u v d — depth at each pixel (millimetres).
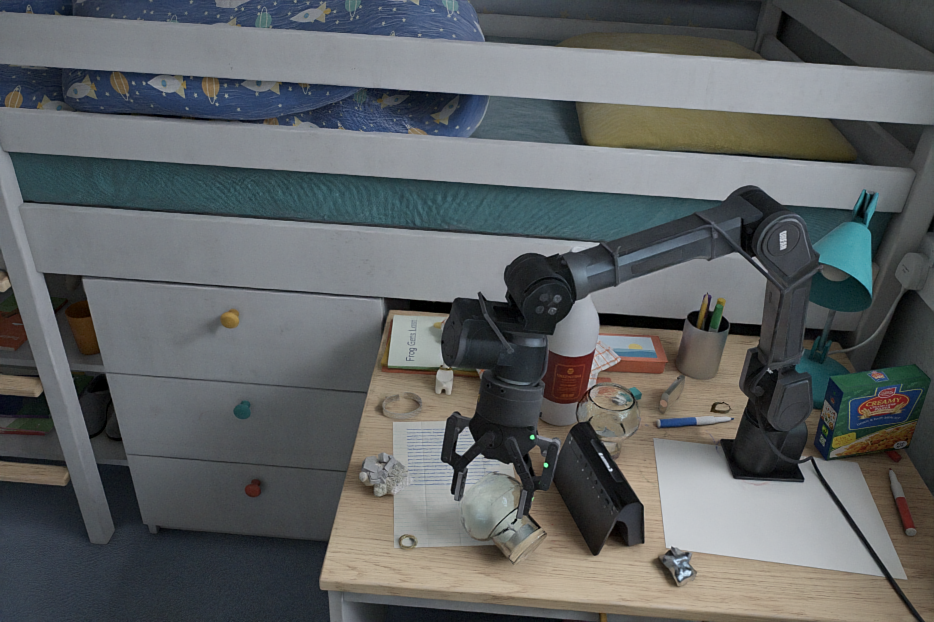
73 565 1704
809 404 1023
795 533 1013
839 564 973
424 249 1326
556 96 1172
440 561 949
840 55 1664
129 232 1343
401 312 1419
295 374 1488
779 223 844
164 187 1313
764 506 1051
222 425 1570
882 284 1295
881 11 1497
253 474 1639
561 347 1089
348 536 975
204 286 1399
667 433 1170
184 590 1664
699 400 1242
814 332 1694
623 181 1238
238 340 1453
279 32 1147
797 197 1235
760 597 926
